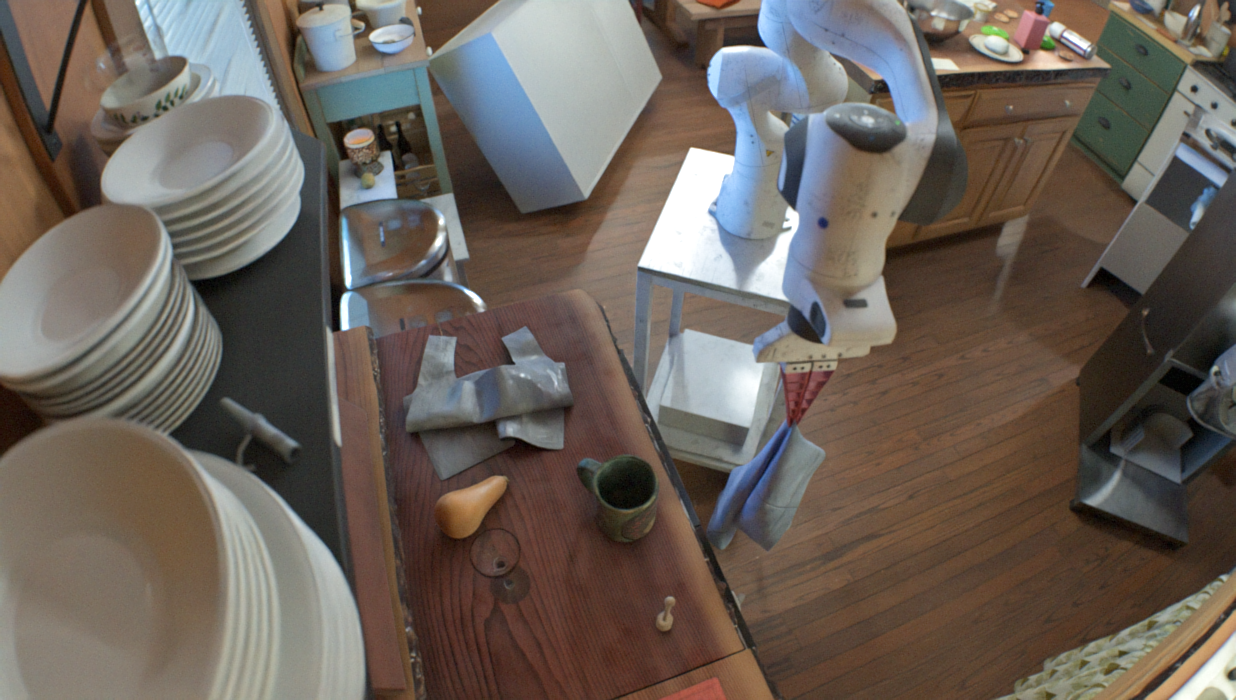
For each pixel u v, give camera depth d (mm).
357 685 321
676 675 774
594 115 2660
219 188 472
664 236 1317
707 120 3290
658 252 1285
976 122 2099
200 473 270
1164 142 2768
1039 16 2003
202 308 456
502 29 2147
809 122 568
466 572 841
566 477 940
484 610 809
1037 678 1427
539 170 2524
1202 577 1763
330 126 2440
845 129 475
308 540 327
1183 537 1790
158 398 401
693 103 3397
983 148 2221
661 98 3416
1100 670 1105
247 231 511
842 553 1837
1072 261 2746
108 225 412
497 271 2512
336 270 2044
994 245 2775
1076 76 2078
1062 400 2228
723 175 1462
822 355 634
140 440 280
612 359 1084
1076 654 1419
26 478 264
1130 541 1862
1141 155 2931
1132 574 1787
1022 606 1732
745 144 1179
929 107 581
